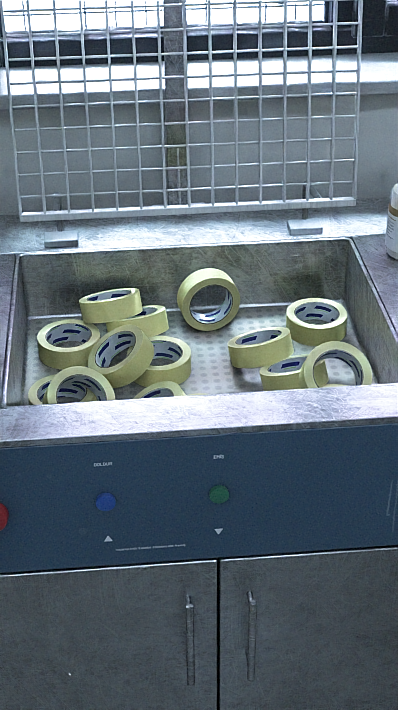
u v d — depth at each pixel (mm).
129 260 1934
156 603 1643
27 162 2025
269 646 1717
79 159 2031
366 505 1575
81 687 1729
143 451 1485
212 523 1567
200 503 1544
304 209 1950
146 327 1843
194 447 1489
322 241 1949
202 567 1612
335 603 1678
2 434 1466
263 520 1573
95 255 1923
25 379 1809
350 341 1899
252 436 1488
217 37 2057
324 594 1665
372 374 1810
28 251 1917
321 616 1691
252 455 1506
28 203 2070
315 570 1636
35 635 1657
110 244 1937
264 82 1967
